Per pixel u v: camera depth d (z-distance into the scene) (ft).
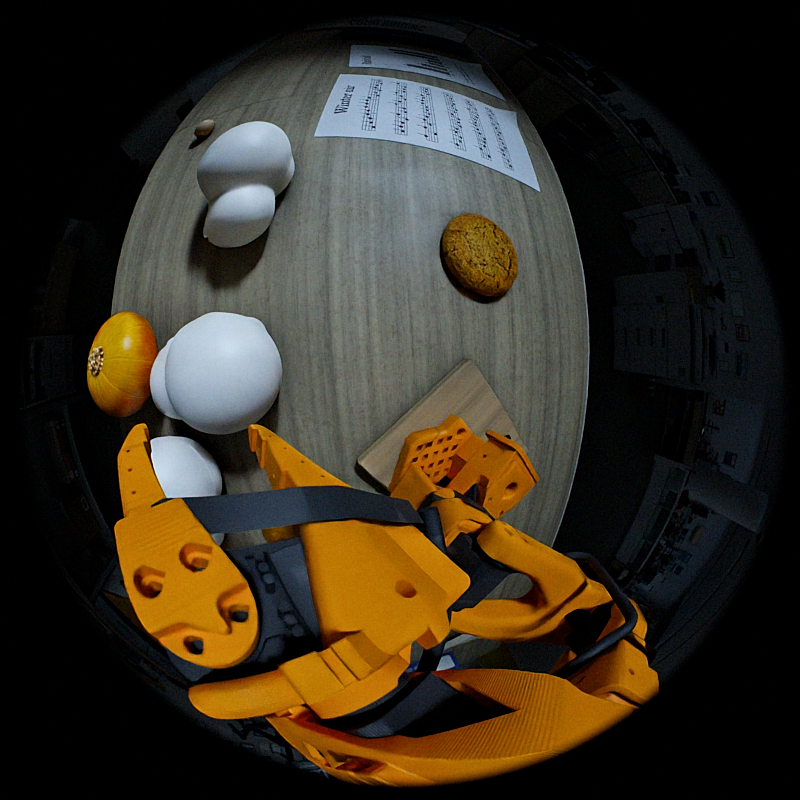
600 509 7.237
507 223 0.671
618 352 5.152
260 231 0.418
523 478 0.503
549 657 2.441
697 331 2.375
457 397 0.678
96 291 1.413
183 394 0.299
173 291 0.419
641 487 9.505
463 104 0.489
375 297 0.605
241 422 0.388
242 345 0.350
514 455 0.489
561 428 0.913
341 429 0.644
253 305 0.515
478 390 0.695
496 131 0.566
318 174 0.473
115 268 1.575
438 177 0.572
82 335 1.409
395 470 0.650
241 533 0.600
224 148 0.196
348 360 0.617
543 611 0.258
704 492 6.331
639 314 4.163
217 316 0.342
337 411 0.632
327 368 0.605
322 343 0.589
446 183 0.584
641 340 4.286
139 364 0.314
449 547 0.339
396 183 0.545
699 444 11.892
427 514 0.202
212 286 0.464
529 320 0.761
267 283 0.514
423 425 0.663
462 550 0.316
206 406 0.322
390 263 0.597
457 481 0.556
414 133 0.501
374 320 0.616
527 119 0.580
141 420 0.438
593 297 4.840
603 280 4.930
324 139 0.434
